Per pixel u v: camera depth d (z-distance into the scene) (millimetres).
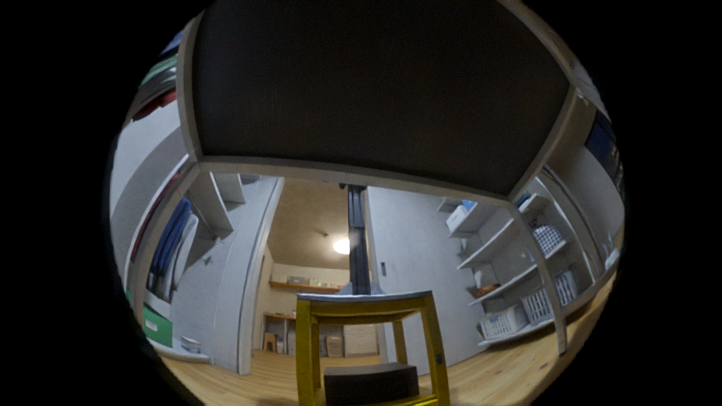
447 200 1779
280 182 1831
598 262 546
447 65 302
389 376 321
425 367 876
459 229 1567
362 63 303
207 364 446
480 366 623
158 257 387
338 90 347
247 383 455
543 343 398
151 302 372
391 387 296
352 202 821
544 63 215
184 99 226
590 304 263
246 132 383
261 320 2780
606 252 306
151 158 439
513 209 615
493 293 982
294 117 381
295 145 438
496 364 529
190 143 321
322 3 181
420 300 439
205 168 394
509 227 1005
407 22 228
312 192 2564
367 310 404
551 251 616
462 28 221
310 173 466
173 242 495
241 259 1167
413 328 1096
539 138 431
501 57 256
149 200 322
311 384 245
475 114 395
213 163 389
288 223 3038
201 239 1067
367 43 268
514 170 548
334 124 409
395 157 495
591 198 1489
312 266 4373
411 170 533
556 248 585
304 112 376
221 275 962
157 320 241
